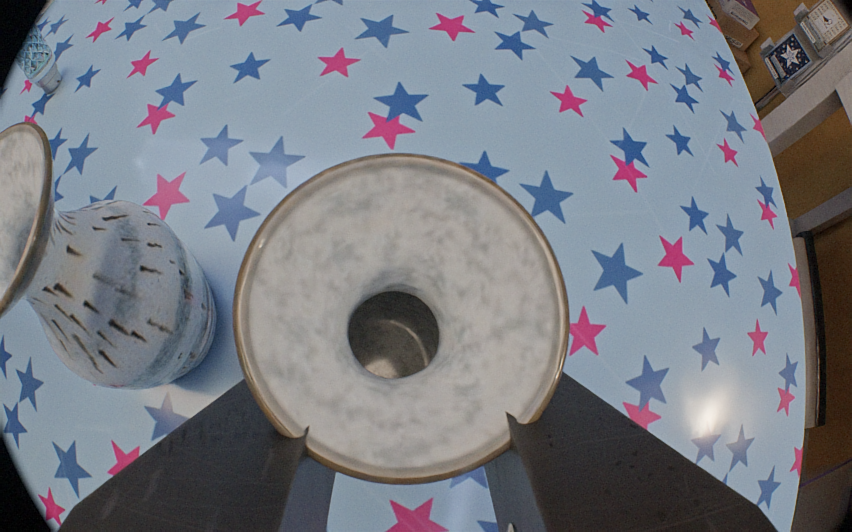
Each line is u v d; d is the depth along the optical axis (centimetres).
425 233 9.1
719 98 33.8
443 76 27.7
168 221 21.5
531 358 7.9
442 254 9.2
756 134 33.6
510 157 26.5
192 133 23.4
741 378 25.1
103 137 22.1
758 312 27.1
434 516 19.6
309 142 24.5
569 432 6.8
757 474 23.1
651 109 30.7
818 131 96.9
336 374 8.2
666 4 37.7
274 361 7.1
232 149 23.5
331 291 8.8
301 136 24.5
